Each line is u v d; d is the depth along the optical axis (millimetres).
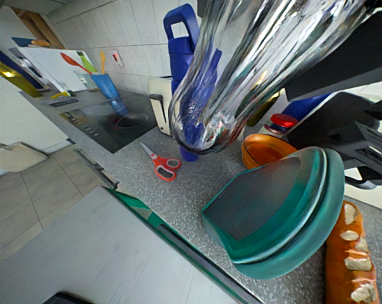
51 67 603
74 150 509
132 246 195
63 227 212
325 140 222
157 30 407
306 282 121
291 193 60
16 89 977
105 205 249
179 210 178
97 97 666
